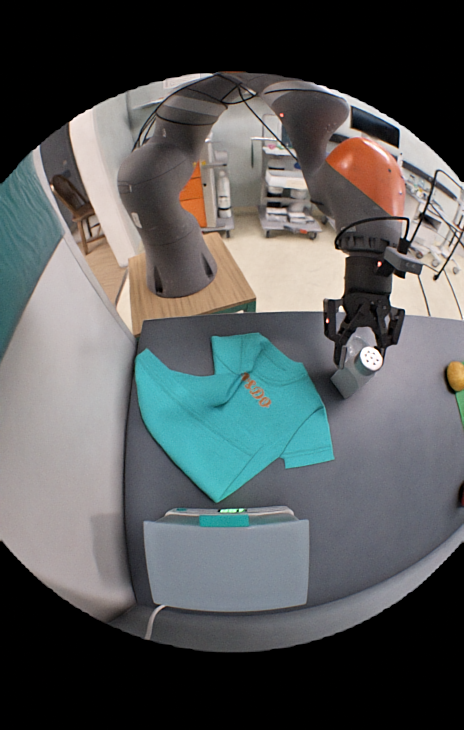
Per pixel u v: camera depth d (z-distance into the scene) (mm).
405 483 279
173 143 325
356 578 207
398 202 190
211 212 1526
